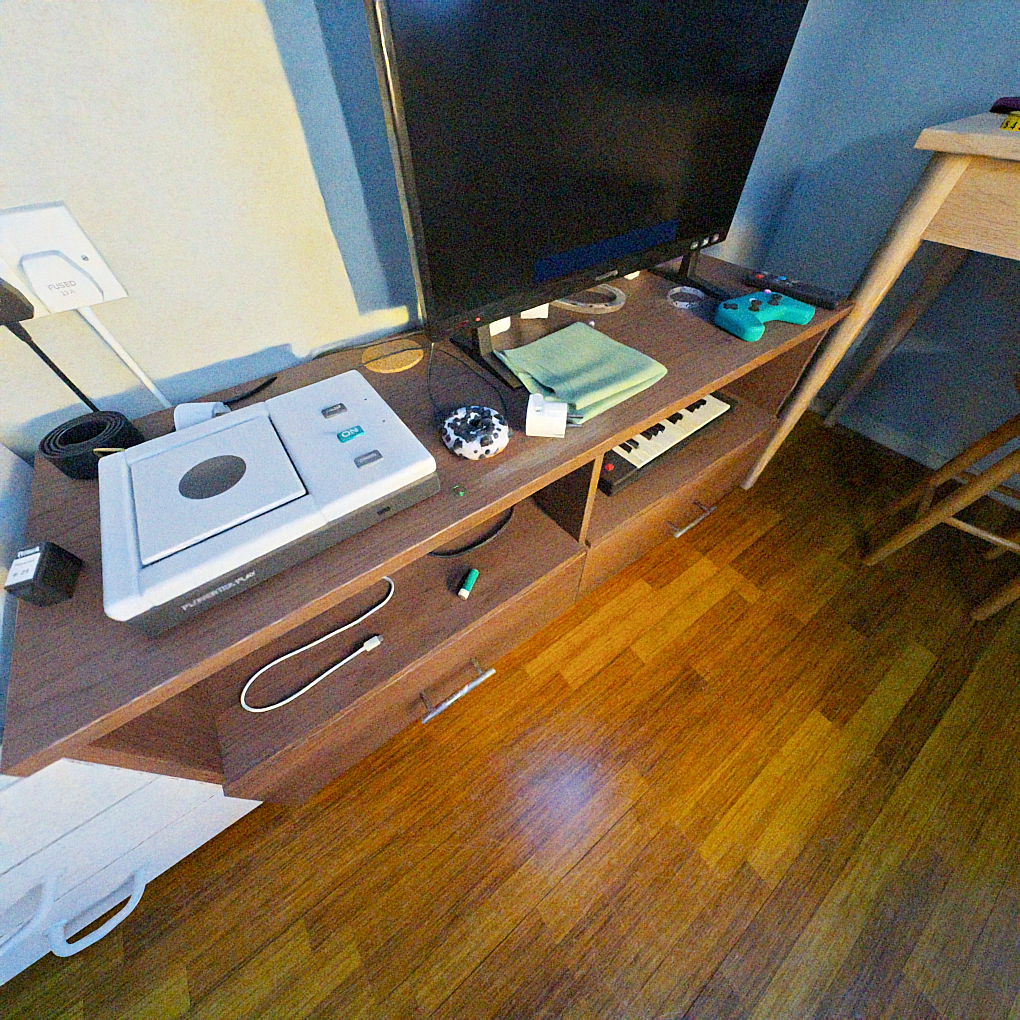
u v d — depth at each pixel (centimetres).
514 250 50.9
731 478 95.6
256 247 52.1
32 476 49.4
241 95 43.4
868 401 120.6
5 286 38.8
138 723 38.9
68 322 46.4
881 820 64.5
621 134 49.6
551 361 57.6
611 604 90.0
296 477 37.2
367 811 66.9
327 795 68.5
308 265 56.6
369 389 46.5
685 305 69.9
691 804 66.4
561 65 41.1
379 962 55.9
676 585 92.6
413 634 58.1
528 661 82.3
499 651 74.3
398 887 60.8
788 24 53.8
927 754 70.1
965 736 71.7
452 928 57.9
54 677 31.4
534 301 57.7
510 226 48.6
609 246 59.4
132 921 59.1
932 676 78.4
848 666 80.0
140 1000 54.2
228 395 56.3
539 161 45.8
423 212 42.1
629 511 72.0
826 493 109.6
